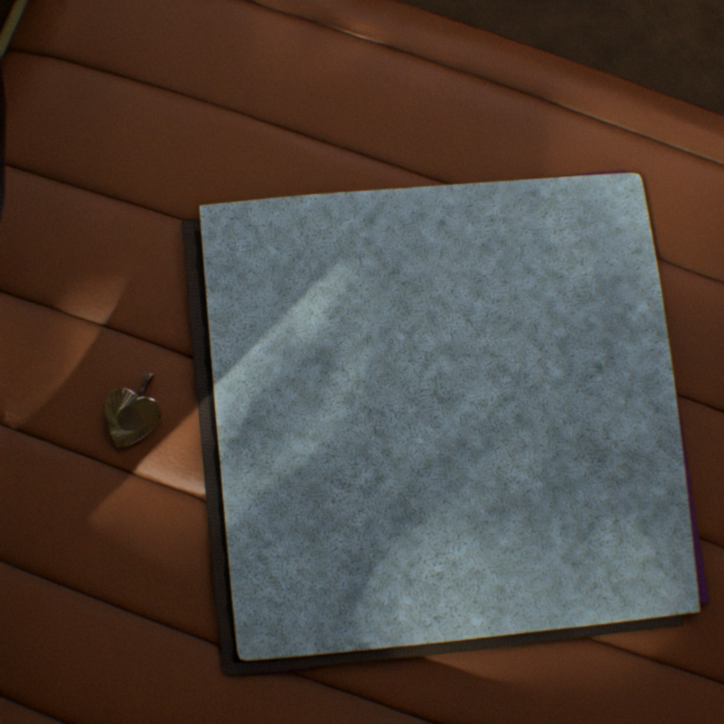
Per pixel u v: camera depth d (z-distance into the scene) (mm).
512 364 685
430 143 717
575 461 678
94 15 735
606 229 702
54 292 704
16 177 720
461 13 1135
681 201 714
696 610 670
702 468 685
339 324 688
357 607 666
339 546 671
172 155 712
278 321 689
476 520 673
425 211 701
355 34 733
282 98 721
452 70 730
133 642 673
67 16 737
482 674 668
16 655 676
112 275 702
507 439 679
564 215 703
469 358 686
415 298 690
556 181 708
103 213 710
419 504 674
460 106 724
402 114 721
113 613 675
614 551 672
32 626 676
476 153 717
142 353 694
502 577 669
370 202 701
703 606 677
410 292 691
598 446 680
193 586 676
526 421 681
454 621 665
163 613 674
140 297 699
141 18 733
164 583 676
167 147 713
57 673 674
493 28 1133
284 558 670
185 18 732
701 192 716
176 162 711
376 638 664
